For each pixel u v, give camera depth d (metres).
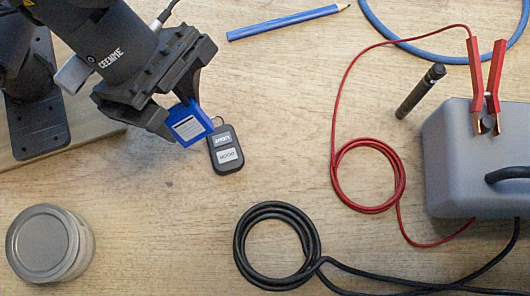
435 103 0.526
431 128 0.471
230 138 0.492
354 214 0.485
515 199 0.407
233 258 0.468
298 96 0.524
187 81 0.399
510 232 0.481
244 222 0.473
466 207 0.410
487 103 0.427
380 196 0.491
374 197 0.491
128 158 0.497
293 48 0.543
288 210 0.479
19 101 0.485
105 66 0.329
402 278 0.465
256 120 0.514
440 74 0.401
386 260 0.470
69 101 0.505
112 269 0.461
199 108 0.431
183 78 0.399
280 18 0.547
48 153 0.487
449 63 0.540
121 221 0.476
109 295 0.453
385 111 0.522
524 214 0.437
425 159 0.486
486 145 0.422
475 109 0.415
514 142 0.424
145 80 0.329
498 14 0.569
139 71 0.333
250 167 0.498
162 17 0.365
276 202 0.478
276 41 0.546
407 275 0.466
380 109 0.522
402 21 0.560
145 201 0.483
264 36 0.547
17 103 0.492
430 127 0.474
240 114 0.516
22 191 0.483
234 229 0.477
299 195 0.490
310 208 0.486
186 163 0.497
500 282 0.465
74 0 0.270
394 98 0.527
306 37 0.548
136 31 0.328
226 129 0.497
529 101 0.531
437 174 0.449
